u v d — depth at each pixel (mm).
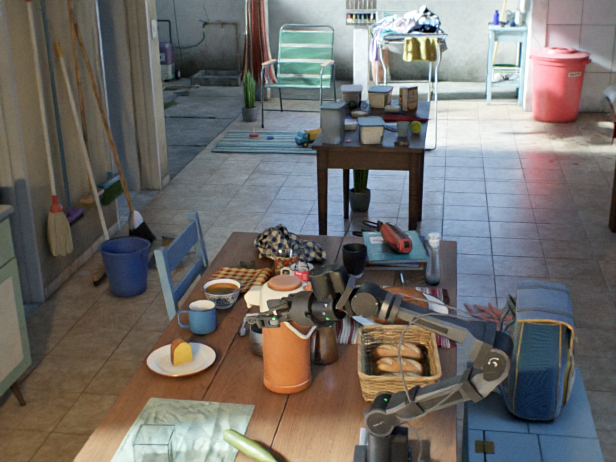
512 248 5179
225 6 10230
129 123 6144
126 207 5972
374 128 4420
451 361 2336
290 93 9631
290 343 2137
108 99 6099
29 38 4288
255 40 8929
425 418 2077
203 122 8366
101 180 5257
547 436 2539
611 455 3220
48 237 4518
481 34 9902
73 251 4901
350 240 3197
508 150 7260
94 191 4829
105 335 4185
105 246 4637
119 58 5985
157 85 6192
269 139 7664
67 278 4817
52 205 4472
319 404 2142
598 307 4406
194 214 3112
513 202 5985
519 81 8843
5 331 3349
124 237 4709
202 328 2486
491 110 8690
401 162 4448
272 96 9489
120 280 4544
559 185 6333
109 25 5911
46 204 4545
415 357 2290
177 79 10465
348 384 2230
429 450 1955
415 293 2585
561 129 7916
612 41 8282
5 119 4201
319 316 1751
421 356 2301
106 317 4371
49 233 4528
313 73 10353
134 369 3871
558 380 2538
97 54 4975
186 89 9923
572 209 5830
